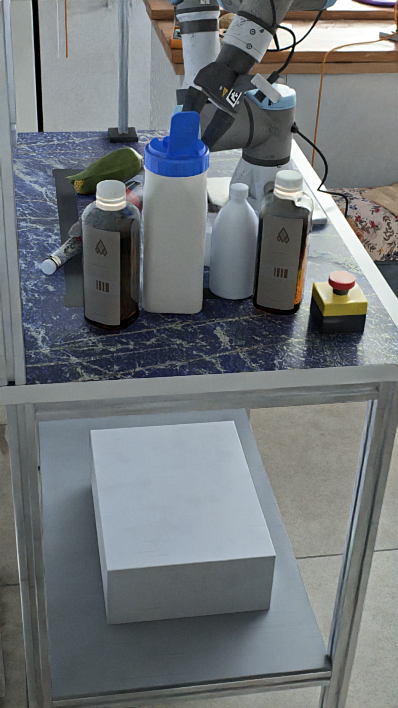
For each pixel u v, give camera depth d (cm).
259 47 143.7
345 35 310.5
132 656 182.0
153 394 141.2
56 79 403.7
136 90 411.7
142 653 182.6
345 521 249.0
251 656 183.2
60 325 150.1
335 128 312.4
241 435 238.3
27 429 142.1
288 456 269.5
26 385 136.9
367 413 154.9
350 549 167.3
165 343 147.2
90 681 176.9
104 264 142.1
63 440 233.7
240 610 191.7
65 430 236.9
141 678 178.0
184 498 197.3
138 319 152.5
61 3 388.1
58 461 227.2
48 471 224.1
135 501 196.0
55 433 235.8
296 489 258.3
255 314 155.3
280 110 175.7
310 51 295.0
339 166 319.8
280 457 269.0
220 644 185.2
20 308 130.3
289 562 203.7
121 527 189.7
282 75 300.3
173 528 190.1
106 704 177.4
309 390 146.7
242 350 146.5
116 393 140.1
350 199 302.4
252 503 197.0
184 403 144.5
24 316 151.8
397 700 204.6
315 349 147.6
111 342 146.7
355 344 149.3
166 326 151.2
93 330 149.3
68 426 238.2
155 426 216.4
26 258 167.3
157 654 182.6
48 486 219.9
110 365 141.7
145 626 188.0
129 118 417.7
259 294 153.4
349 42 304.2
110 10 392.7
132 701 178.1
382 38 305.2
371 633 219.1
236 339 149.0
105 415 143.0
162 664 180.8
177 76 298.8
